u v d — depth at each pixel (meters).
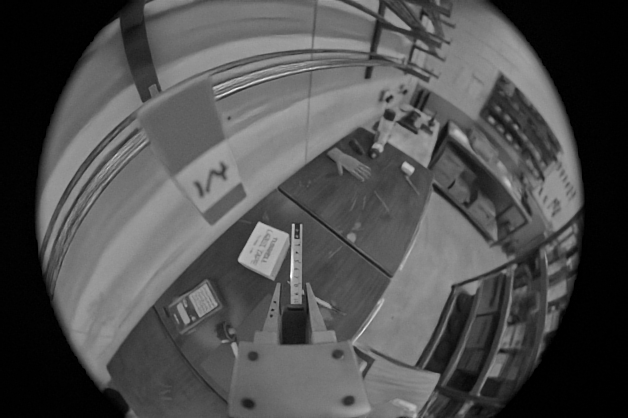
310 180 0.696
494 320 0.519
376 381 0.344
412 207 0.659
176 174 0.052
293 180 0.691
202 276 0.465
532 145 0.576
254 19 0.177
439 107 1.600
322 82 0.477
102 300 0.163
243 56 0.237
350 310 0.448
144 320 0.326
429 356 0.862
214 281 0.462
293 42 0.285
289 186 0.674
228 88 0.123
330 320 0.431
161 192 0.281
